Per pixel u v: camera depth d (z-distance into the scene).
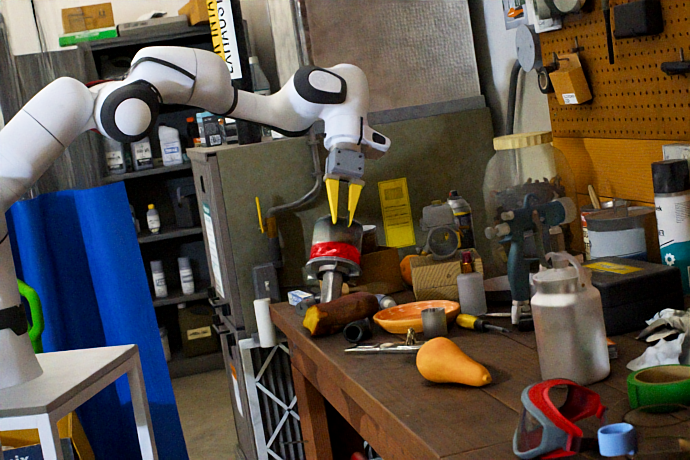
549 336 1.564
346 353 1.963
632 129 2.267
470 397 1.595
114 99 2.076
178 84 2.164
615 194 2.395
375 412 1.666
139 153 6.112
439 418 1.520
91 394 2.068
